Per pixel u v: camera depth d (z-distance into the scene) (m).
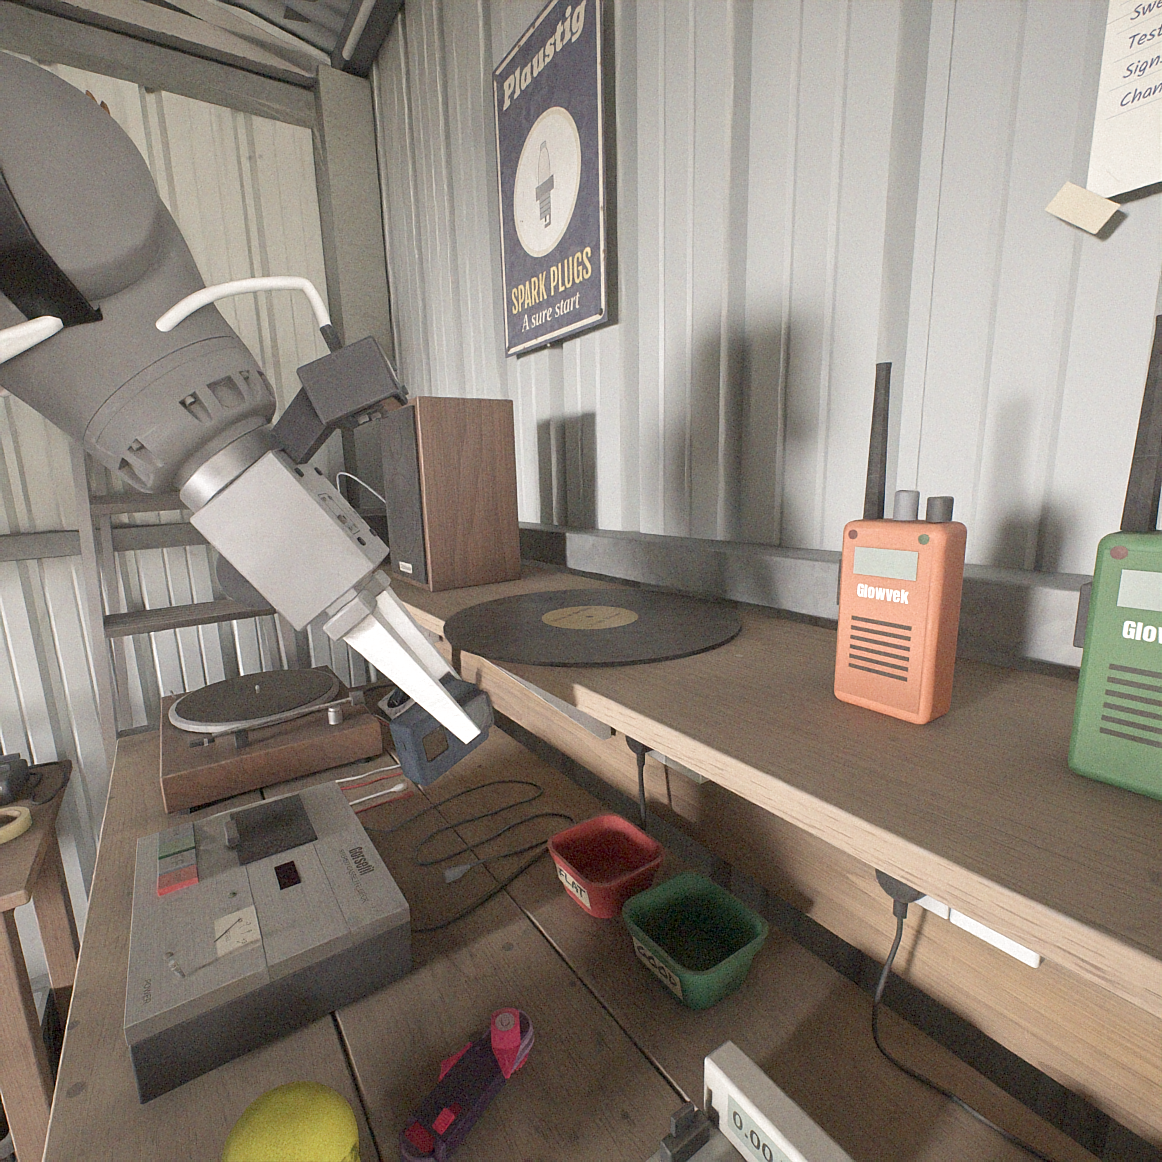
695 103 0.693
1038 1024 0.457
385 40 1.402
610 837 0.760
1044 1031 0.454
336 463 1.709
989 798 0.267
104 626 1.296
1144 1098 0.408
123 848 0.833
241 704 1.103
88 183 0.256
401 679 0.358
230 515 0.327
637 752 0.736
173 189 1.424
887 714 0.357
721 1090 0.431
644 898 0.618
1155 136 0.375
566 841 0.732
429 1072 0.504
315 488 0.347
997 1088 0.474
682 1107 0.426
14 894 0.932
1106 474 0.434
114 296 0.282
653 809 0.822
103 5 1.228
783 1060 0.503
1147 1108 0.408
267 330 1.590
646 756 0.820
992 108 0.462
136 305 0.291
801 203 0.601
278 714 1.054
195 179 1.441
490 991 0.581
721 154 0.672
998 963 0.475
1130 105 0.383
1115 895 0.206
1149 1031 0.401
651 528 0.852
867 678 0.361
